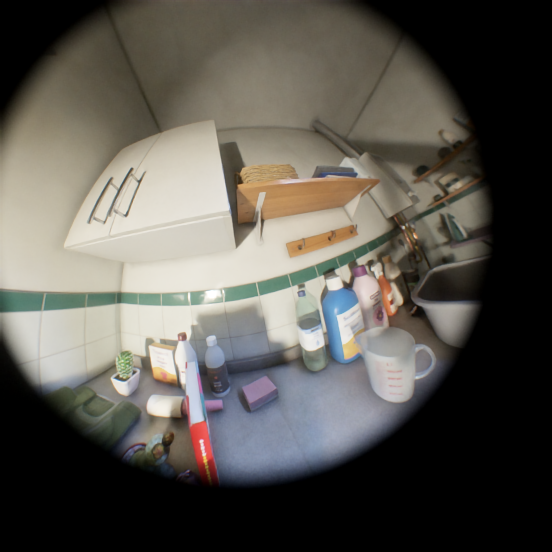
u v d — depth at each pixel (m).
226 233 0.297
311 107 0.889
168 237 0.254
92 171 0.315
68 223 0.216
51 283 0.125
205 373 0.248
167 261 0.478
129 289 0.410
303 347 0.238
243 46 0.403
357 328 0.194
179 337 0.260
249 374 0.238
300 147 0.910
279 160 0.790
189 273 0.453
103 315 0.264
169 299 0.394
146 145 0.396
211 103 0.830
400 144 0.527
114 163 0.365
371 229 0.495
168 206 0.210
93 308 0.236
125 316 0.342
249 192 0.337
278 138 0.993
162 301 0.389
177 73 0.517
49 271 0.128
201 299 0.398
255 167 0.397
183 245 0.328
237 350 0.304
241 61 0.513
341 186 0.367
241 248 0.497
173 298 0.397
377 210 0.559
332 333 0.224
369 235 0.479
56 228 0.170
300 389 0.140
